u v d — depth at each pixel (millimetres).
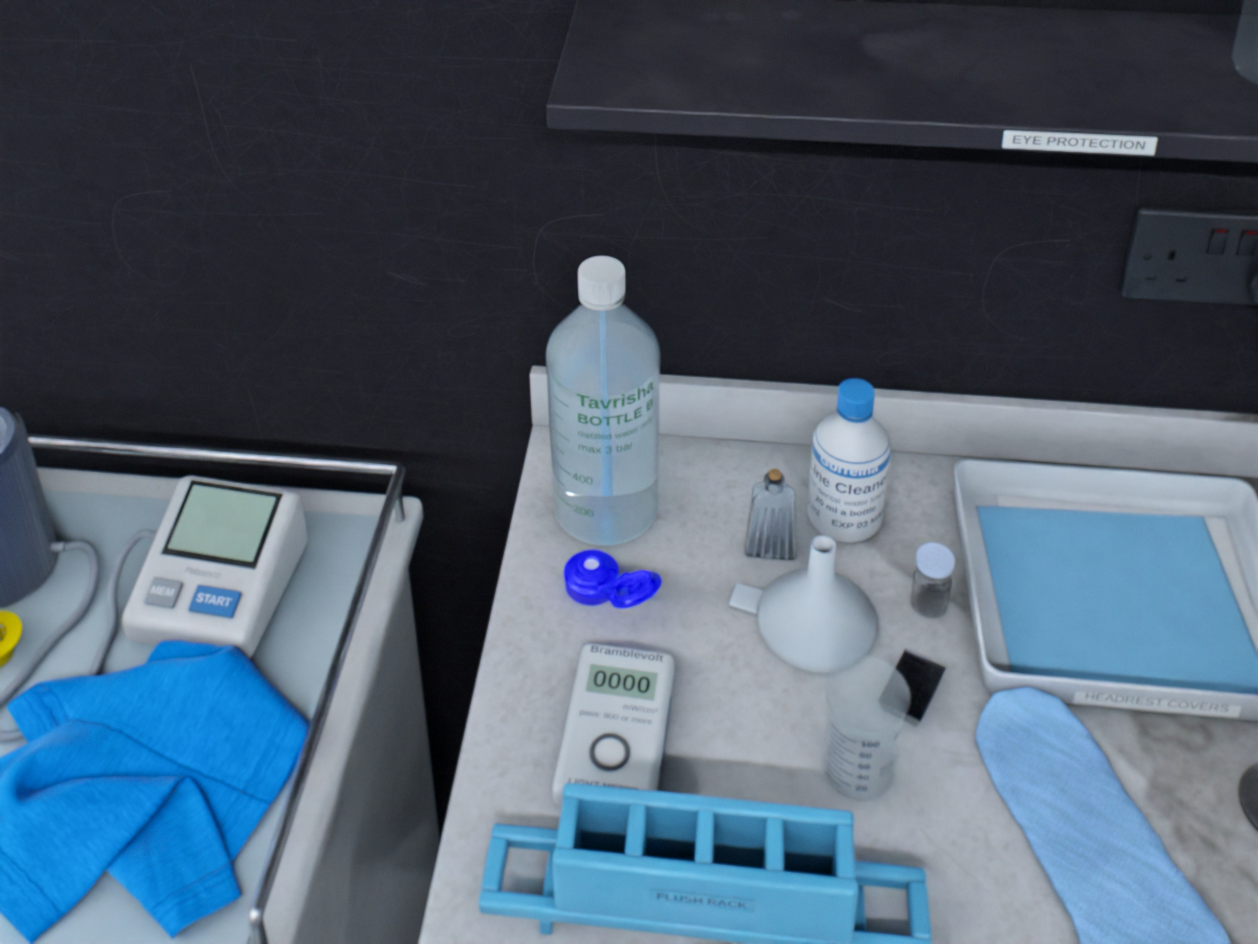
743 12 987
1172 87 882
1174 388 1133
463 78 1072
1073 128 841
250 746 961
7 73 1121
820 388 1170
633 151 1085
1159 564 1067
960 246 1091
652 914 813
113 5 1078
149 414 1286
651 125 873
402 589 1191
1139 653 997
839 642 995
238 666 992
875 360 1155
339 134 1111
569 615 1041
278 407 1262
